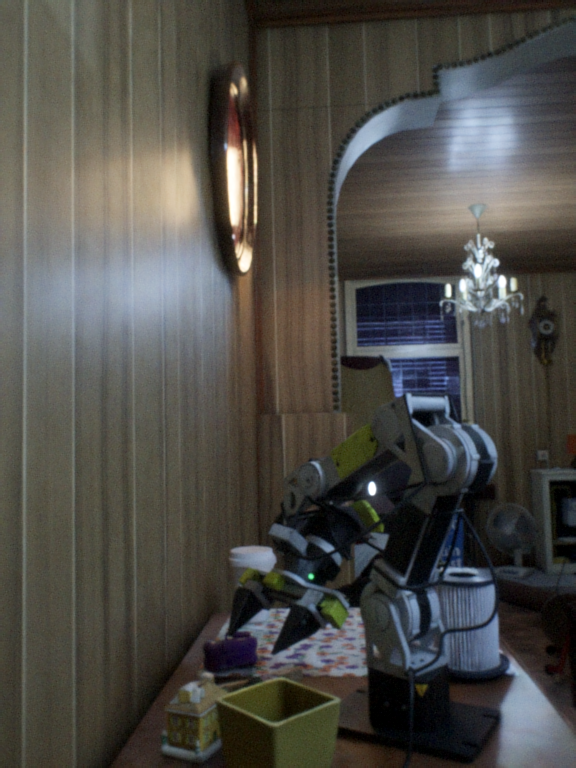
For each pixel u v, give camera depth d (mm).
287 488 895
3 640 514
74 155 687
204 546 1293
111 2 823
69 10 686
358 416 2883
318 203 2301
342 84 2324
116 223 817
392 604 762
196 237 1305
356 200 4219
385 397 2969
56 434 623
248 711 660
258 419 2219
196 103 1346
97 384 734
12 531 533
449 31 2310
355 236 4991
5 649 516
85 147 719
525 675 923
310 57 2339
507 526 5664
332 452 843
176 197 1144
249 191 1932
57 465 623
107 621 744
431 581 796
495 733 749
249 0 2233
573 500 5778
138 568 864
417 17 2315
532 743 723
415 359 6232
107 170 789
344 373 2919
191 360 1225
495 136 3348
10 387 537
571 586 5186
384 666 762
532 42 2297
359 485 887
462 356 6187
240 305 1907
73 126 687
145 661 883
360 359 2928
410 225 4759
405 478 5776
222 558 1489
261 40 2356
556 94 2942
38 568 577
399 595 758
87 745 675
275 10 2311
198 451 1264
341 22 2333
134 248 889
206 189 1428
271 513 2219
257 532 2148
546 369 6108
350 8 2308
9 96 550
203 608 1266
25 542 554
